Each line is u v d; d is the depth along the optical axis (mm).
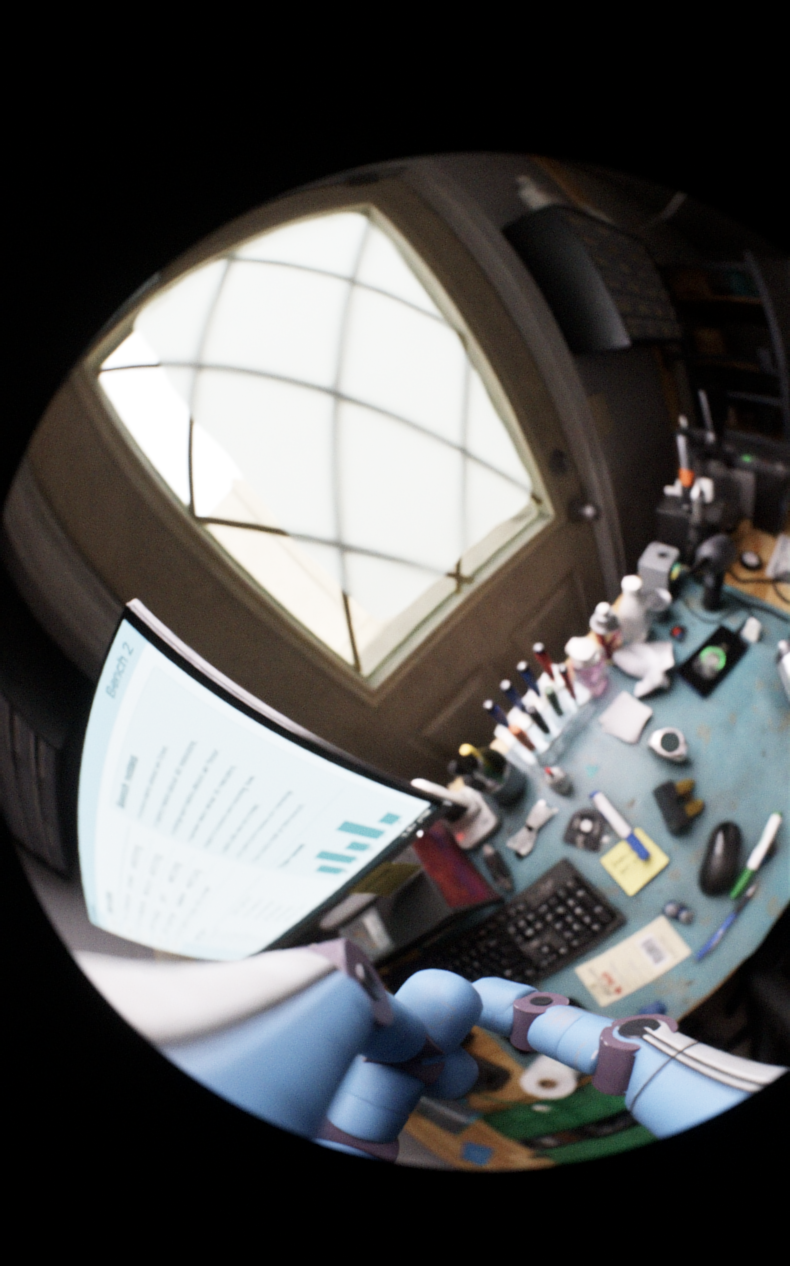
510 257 190
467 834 444
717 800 315
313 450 316
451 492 485
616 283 200
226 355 136
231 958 164
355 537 427
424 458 424
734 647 416
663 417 697
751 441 491
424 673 638
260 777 139
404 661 578
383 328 247
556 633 873
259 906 172
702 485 507
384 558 475
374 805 210
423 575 530
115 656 61
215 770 117
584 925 285
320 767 165
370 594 487
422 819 258
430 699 682
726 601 477
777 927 236
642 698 469
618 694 495
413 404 361
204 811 117
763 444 459
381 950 247
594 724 486
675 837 319
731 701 381
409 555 499
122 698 67
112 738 64
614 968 233
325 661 473
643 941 244
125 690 68
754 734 332
